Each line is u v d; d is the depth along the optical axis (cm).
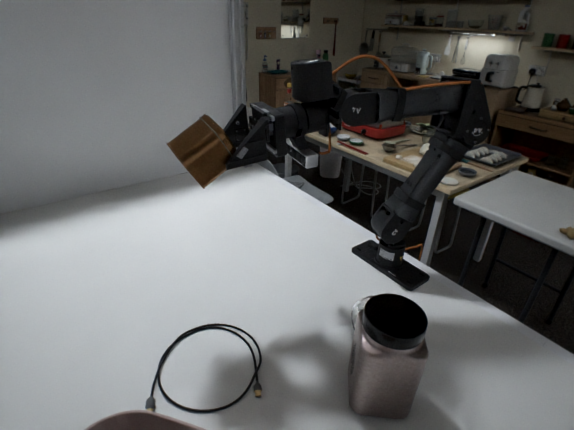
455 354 62.9
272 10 389.7
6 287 76.2
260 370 59.7
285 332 67.1
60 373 58.0
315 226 101.4
